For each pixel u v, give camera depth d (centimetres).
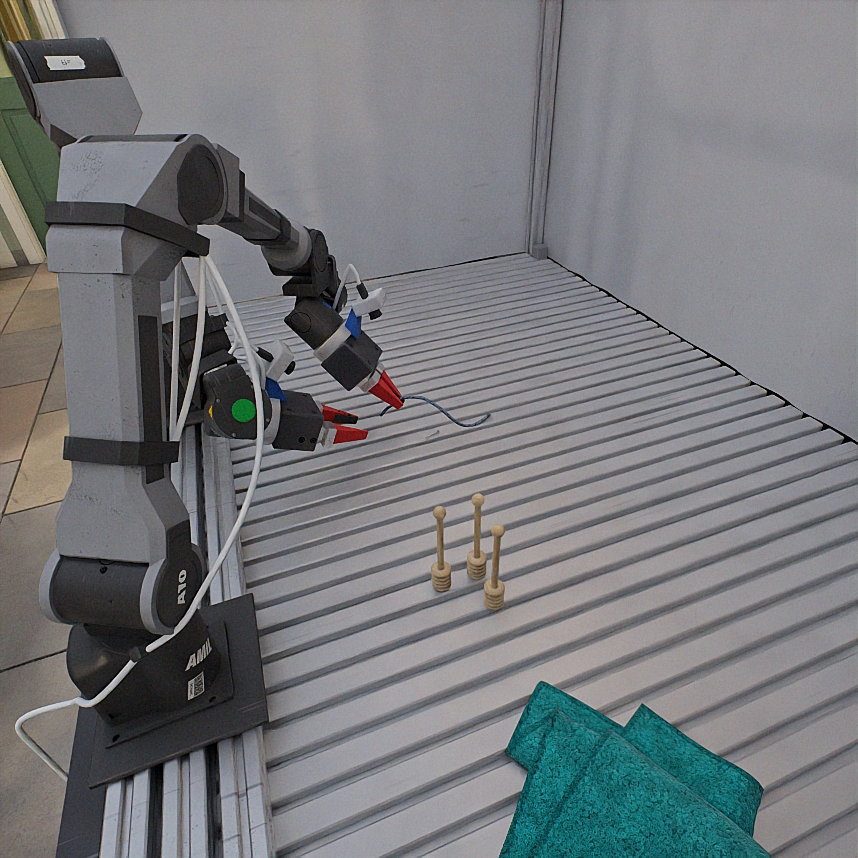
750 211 78.9
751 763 42.1
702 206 86.1
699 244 88.5
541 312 107.6
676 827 36.4
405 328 104.4
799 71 68.2
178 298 43.0
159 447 36.9
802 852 38.6
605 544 61.1
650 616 53.7
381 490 68.3
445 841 39.9
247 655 47.0
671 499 66.7
